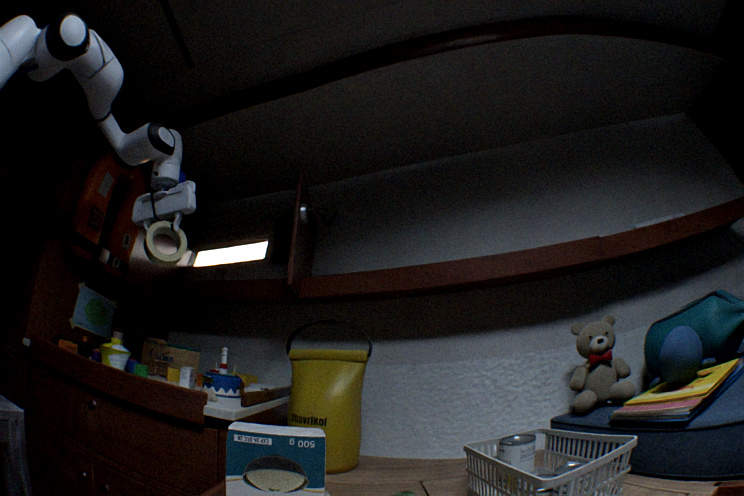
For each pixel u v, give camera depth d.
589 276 0.826
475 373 0.840
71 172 0.789
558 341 0.779
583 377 0.573
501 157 1.332
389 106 1.175
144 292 1.195
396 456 0.741
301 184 1.120
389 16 0.986
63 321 0.711
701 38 0.531
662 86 0.803
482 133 1.279
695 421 0.162
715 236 0.563
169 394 0.483
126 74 1.215
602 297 0.772
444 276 0.892
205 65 1.200
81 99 1.173
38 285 0.623
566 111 1.090
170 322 1.380
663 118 0.955
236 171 1.569
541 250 0.797
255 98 1.156
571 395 0.655
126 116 1.434
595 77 0.896
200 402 0.477
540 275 0.860
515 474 0.293
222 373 0.690
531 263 0.796
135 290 1.133
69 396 0.473
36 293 0.610
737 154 0.530
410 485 0.512
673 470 0.152
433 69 1.002
